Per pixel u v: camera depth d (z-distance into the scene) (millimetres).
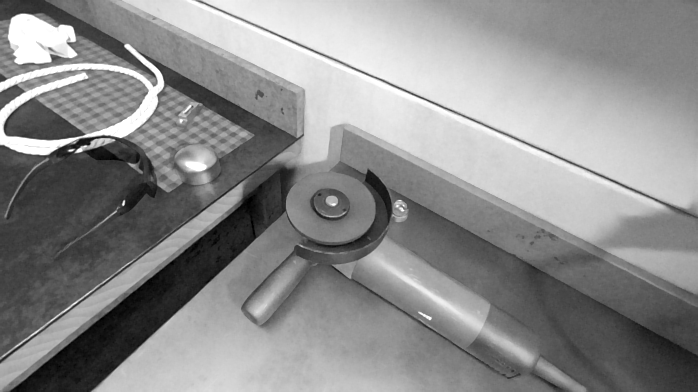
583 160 333
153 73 628
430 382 322
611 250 376
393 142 463
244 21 491
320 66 453
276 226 425
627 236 356
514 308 387
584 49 278
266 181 580
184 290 616
